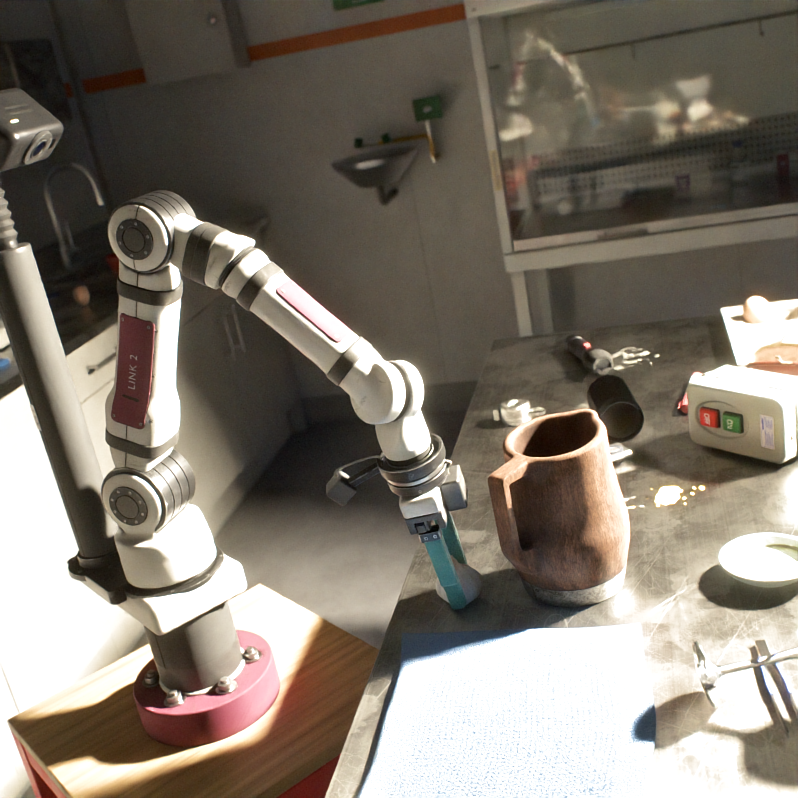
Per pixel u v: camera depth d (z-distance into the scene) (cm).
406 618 109.4
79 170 337.1
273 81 377.3
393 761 87.6
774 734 82.8
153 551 110.4
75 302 296.0
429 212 383.8
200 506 319.8
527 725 88.9
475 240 384.2
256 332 378.3
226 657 117.8
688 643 96.2
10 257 107.3
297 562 314.1
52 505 243.9
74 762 116.7
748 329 169.6
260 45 373.2
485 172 373.8
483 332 397.4
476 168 374.0
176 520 113.7
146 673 123.1
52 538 242.6
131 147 398.6
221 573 114.5
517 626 104.1
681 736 84.6
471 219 381.5
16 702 223.9
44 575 238.1
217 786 108.2
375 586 291.6
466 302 394.2
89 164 398.6
